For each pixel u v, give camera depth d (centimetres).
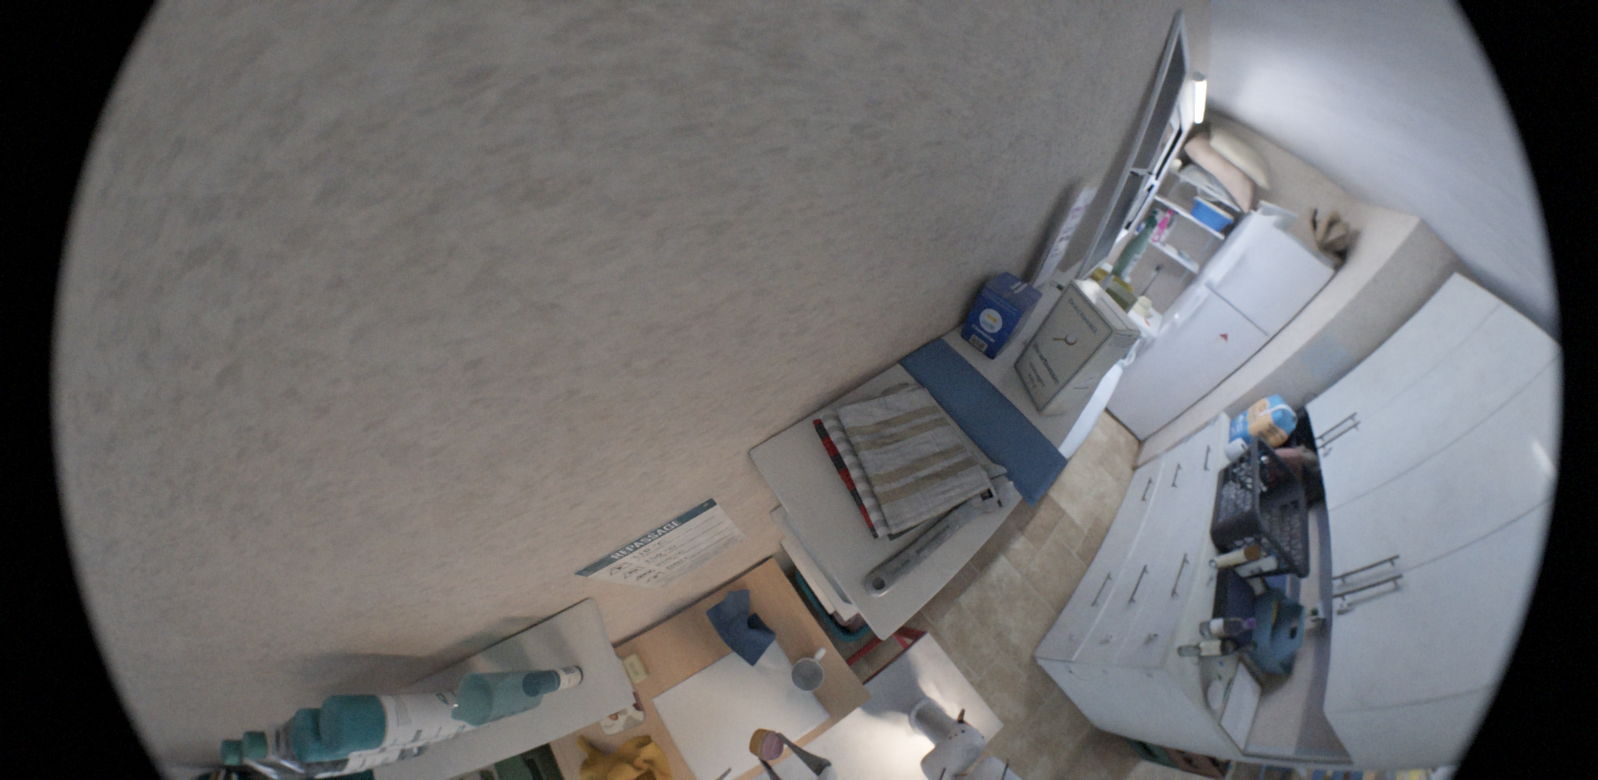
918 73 14.8
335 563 9.4
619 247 13.4
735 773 50.5
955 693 74.8
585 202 11.1
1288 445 74.4
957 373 42.0
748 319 22.1
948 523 29.0
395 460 10.8
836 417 35.0
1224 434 109.3
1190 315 141.8
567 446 19.2
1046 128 25.7
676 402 23.3
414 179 6.1
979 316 42.6
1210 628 53.7
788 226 18.5
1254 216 86.5
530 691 22.3
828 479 33.2
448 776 15.5
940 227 27.7
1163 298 187.8
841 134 15.7
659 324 17.9
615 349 17.0
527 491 19.1
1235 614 52.7
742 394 27.7
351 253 5.6
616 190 11.6
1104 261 86.6
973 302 46.8
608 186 11.2
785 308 23.5
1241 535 63.7
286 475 5.8
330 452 7.7
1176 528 102.6
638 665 64.7
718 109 11.5
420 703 15.5
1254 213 87.6
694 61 9.5
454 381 11.5
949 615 142.6
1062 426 37.2
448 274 8.9
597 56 7.5
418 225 7.1
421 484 12.7
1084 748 86.1
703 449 29.9
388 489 11.1
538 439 17.2
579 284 13.3
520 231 10.0
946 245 30.6
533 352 13.8
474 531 17.6
